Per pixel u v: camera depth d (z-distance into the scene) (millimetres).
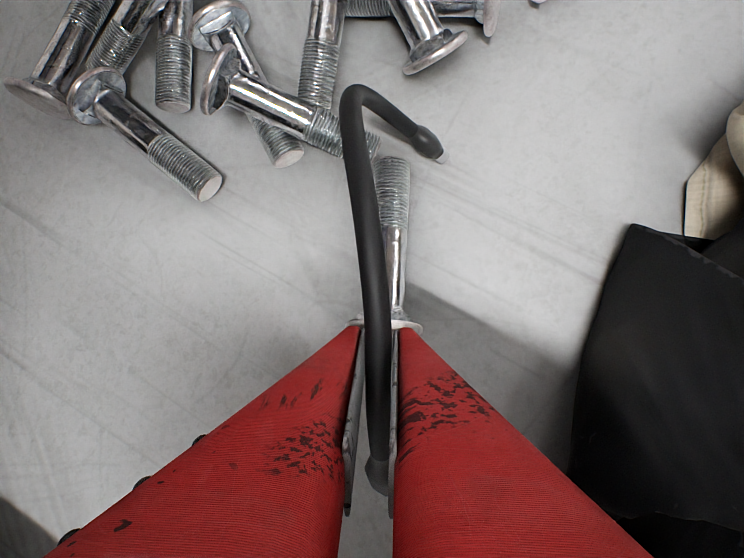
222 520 67
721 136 206
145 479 77
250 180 235
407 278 217
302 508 71
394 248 201
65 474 227
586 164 213
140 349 230
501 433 85
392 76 232
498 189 217
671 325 192
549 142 216
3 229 251
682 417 185
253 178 235
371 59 235
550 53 222
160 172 243
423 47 209
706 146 207
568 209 211
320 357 110
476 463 78
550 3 226
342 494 86
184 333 228
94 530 66
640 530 184
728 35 212
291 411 90
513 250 212
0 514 228
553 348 204
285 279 225
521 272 210
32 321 241
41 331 239
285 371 219
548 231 211
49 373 235
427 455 80
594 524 67
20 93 234
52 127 256
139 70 253
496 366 206
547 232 211
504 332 207
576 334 203
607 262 205
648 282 193
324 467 80
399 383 104
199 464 77
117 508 70
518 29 226
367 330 116
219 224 234
